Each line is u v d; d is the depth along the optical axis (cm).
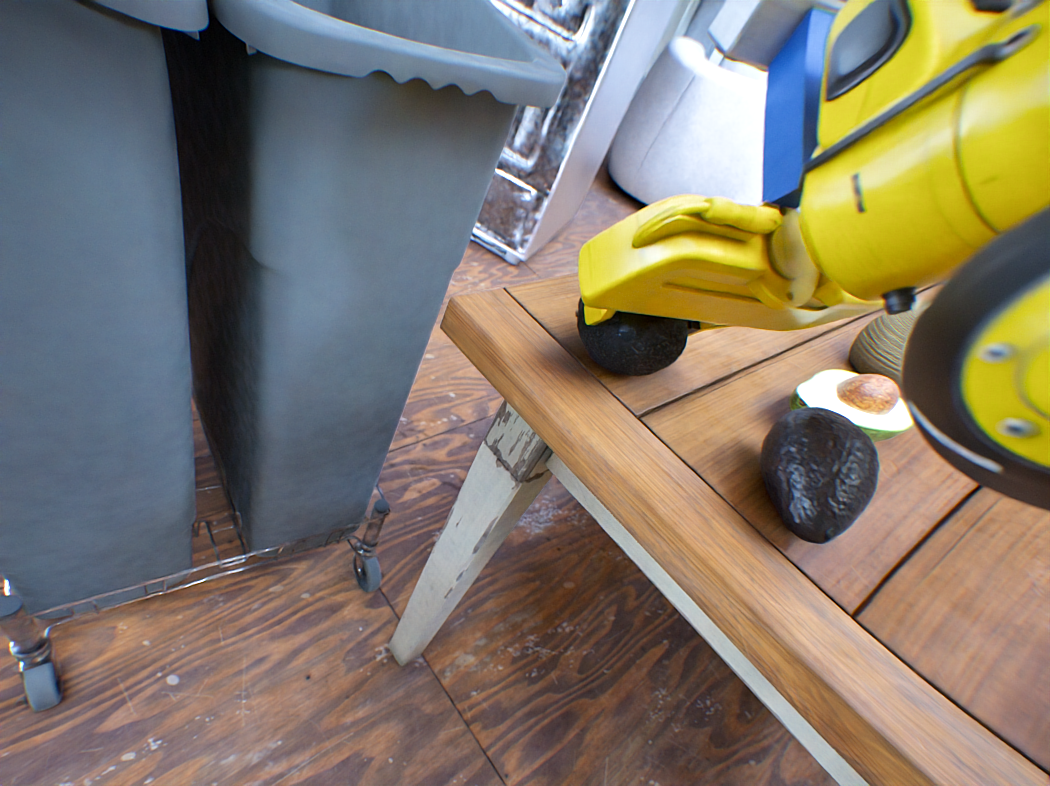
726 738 112.4
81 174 38.7
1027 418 17.1
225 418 82.8
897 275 27.2
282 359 60.0
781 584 35.5
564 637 115.4
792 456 37.7
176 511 72.7
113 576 76.8
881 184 25.5
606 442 39.4
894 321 54.4
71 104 36.2
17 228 39.6
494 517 63.8
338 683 96.7
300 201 46.9
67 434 54.5
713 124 249.0
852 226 26.6
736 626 34.7
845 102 27.8
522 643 111.7
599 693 110.0
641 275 30.3
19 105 35.5
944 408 18.7
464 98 46.0
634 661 116.9
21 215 39.1
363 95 42.3
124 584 79.6
